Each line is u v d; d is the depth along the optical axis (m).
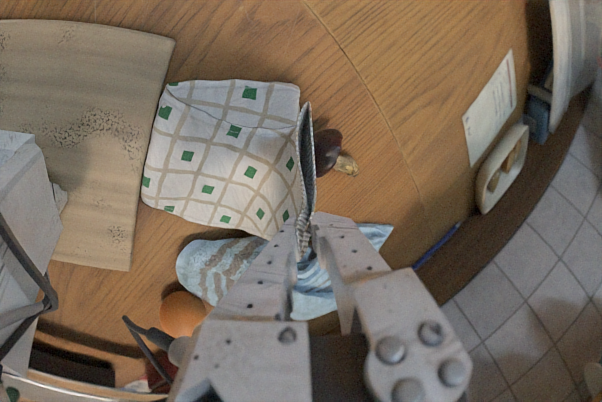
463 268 0.305
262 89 0.132
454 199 0.278
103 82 0.094
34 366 0.224
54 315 0.220
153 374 0.331
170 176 0.146
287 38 0.118
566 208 0.173
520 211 0.249
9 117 0.083
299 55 0.126
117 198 0.137
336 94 0.148
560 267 0.162
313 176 0.108
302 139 0.135
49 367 0.243
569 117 0.168
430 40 0.129
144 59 0.094
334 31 0.119
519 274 0.224
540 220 0.216
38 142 0.099
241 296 0.073
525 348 0.165
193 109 0.122
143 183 0.144
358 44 0.127
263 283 0.076
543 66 0.154
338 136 0.141
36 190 0.073
